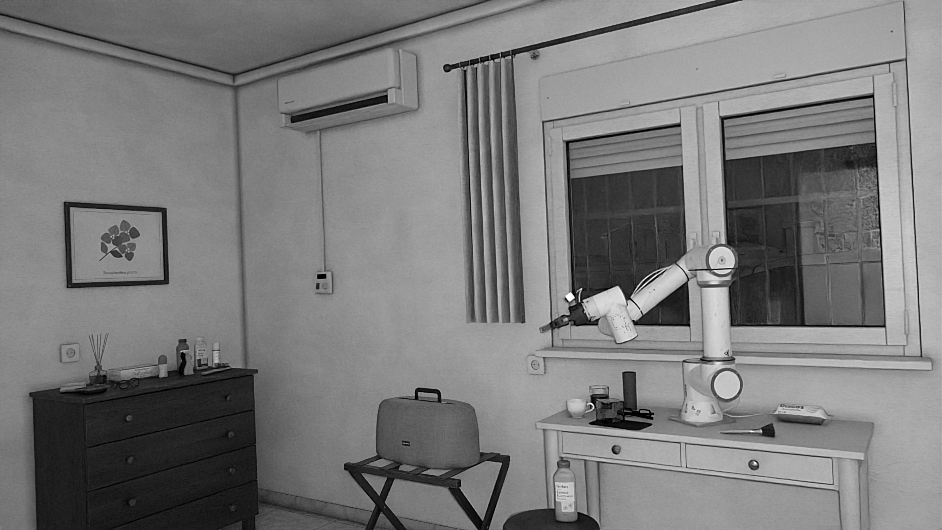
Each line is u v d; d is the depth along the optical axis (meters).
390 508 3.654
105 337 3.383
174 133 3.933
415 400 3.172
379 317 3.683
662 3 2.837
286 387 4.080
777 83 2.611
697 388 2.474
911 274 2.384
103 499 3.035
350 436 3.805
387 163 3.642
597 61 2.995
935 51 2.333
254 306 4.228
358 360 3.767
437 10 3.342
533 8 3.162
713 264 2.370
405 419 3.059
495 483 3.078
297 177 4.012
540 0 3.116
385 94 3.474
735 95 2.694
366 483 3.187
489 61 3.156
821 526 2.535
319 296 3.924
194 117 4.046
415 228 3.545
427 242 3.504
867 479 2.381
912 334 2.384
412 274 3.559
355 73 3.476
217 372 3.672
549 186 3.138
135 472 3.162
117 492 3.088
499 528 3.288
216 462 3.520
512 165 3.130
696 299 2.762
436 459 2.951
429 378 3.506
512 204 3.119
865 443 2.155
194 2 3.129
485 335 3.320
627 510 2.940
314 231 3.941
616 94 2.936
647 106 2.886
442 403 3.070
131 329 3.671
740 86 2.664
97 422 3.027
